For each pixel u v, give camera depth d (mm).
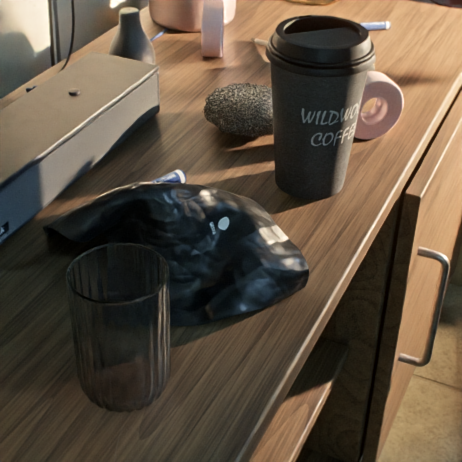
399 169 868
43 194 771
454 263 1429
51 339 645
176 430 574
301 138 776
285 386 620
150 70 908
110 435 569
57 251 738
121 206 662
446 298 1527
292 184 812
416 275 998
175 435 570
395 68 1076
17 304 678
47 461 550
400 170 866
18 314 668
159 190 662
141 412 586
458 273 1546
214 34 1047
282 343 648
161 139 908
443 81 1047
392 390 1069
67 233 662
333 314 985
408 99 1003
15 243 746
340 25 782
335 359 977
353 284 951
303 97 749
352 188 835
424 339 1284
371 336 978
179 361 629
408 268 925
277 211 798
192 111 963
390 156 889
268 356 635
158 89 932
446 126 1003
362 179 850
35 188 757
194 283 685
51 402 592
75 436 567
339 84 740
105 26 1262
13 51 1077
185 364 626
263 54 1102
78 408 588
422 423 1280
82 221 662
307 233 769
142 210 670
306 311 679
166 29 1158
